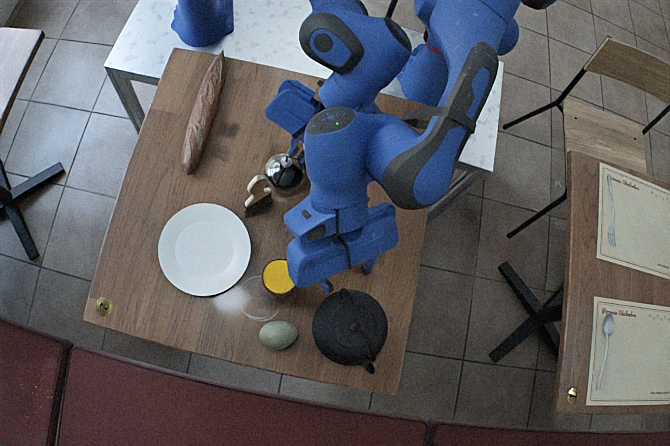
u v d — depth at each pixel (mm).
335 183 697
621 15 2486
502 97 2144
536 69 2227
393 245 861
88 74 1881
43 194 1723
